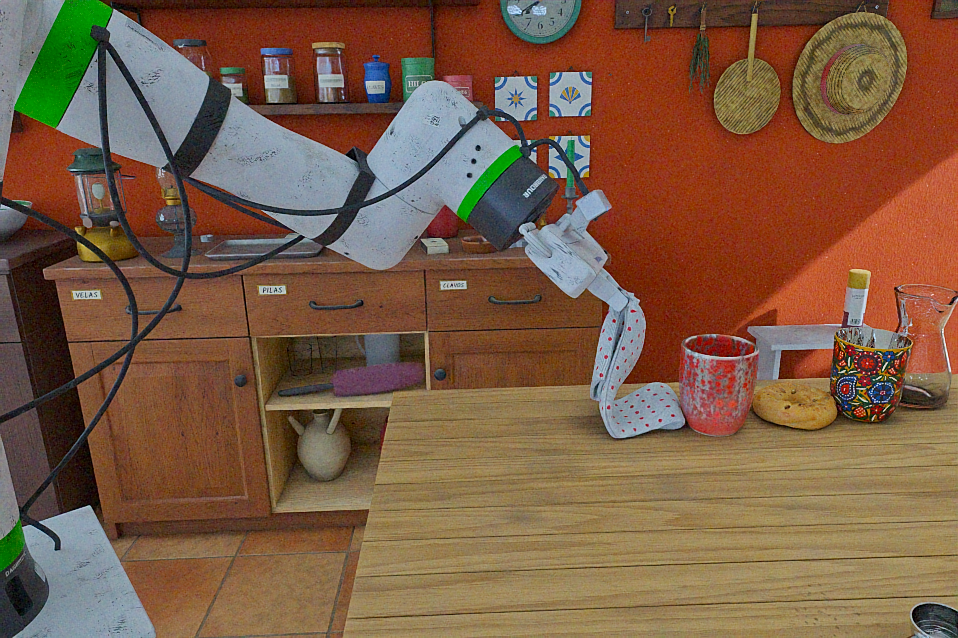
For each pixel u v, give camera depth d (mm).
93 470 2265
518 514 633
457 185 757
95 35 598
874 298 2435
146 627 700
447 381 2004
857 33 2139
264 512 2106
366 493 2190
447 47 2142
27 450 2014
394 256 831
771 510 633
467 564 566
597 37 2150
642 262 2366
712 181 2294
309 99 2172
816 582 540
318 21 2107
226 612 1824
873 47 2099
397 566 565
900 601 519
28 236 2140
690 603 520
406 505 650
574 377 2024
